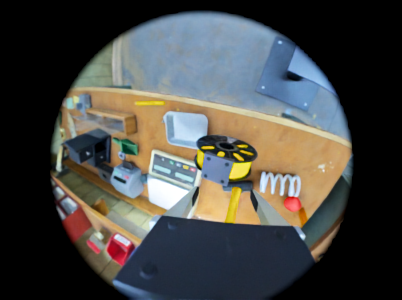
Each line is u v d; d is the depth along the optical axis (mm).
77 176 1044
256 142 484
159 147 662
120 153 782
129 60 1410
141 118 621
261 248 59
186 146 552
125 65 1456
